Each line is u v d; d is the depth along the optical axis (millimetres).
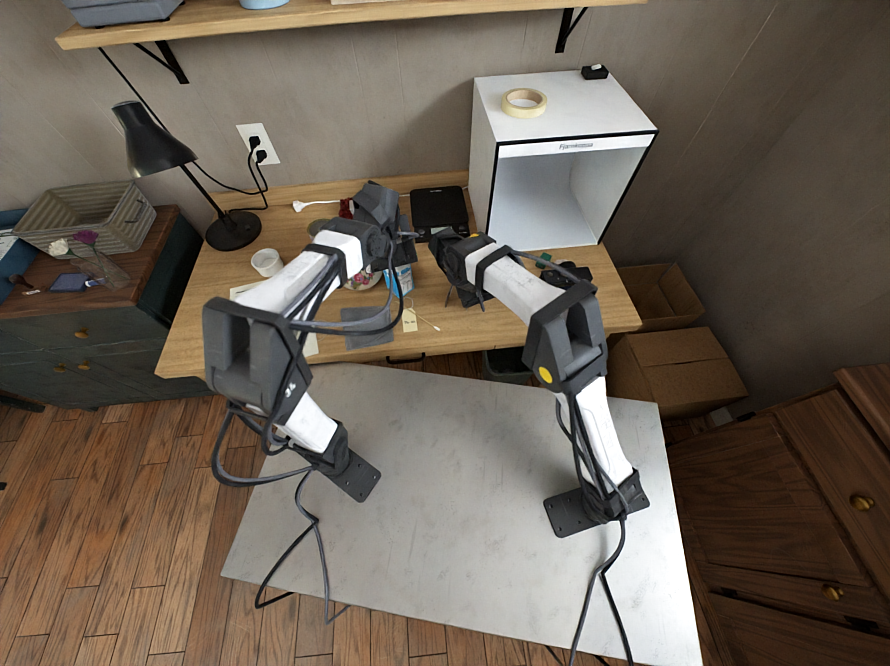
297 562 605
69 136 841
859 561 616
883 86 795
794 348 1072
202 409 1507
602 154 864
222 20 560
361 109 864
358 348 780
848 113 870
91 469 1382
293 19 567
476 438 712
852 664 634
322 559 601
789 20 777
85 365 1069
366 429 729
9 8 629
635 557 593
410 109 876
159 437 1445
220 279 911
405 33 737
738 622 901
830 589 638
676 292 1424
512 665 1036
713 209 1295
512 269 495
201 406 1515
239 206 1055
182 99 800
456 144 971
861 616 608
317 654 1063
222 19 562
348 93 829
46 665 1058
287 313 336
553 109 715
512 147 663
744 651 885
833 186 922
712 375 1211
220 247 954
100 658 1066
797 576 728
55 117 800
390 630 1090
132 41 567
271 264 879
